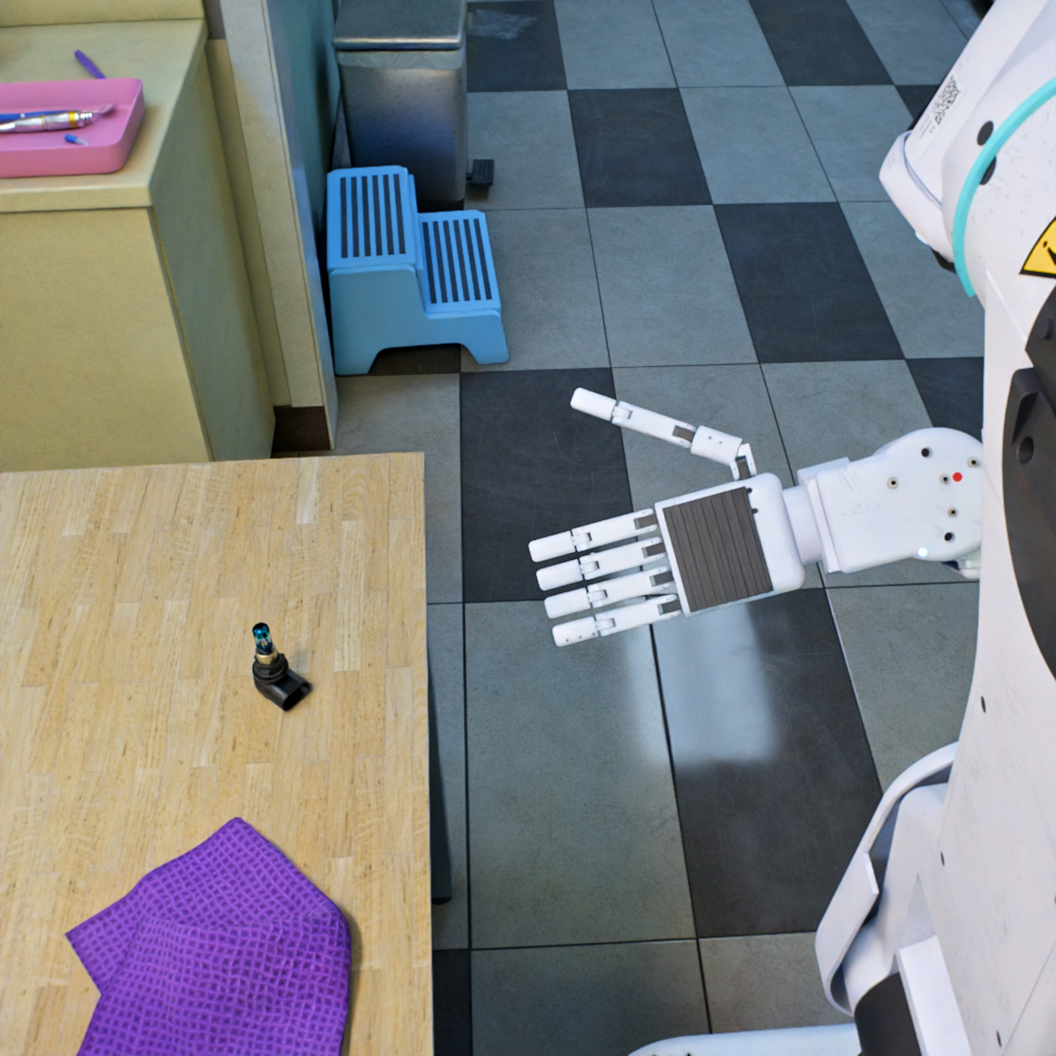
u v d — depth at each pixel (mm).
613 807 1771
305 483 1103
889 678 1932
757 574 804
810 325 2578
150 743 908
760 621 2014
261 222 1945
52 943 797
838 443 2318
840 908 635
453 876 1694
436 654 1966
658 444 2316
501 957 1611
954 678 1931
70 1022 760
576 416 2372
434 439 2325
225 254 1829
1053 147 330
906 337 2551
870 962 635
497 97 3293
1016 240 335
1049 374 310
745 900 1668
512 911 1657
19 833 854
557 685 1924
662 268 2723
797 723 1872
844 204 2915
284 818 864
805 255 2761
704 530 806
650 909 1659
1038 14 412
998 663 388
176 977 750
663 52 3491
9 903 817
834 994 686
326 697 938
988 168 354
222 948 747
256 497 1090
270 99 1796
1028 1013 398
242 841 839
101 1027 752
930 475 745
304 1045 742
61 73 1572
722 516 804
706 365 2483
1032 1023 397
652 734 1859
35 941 798
